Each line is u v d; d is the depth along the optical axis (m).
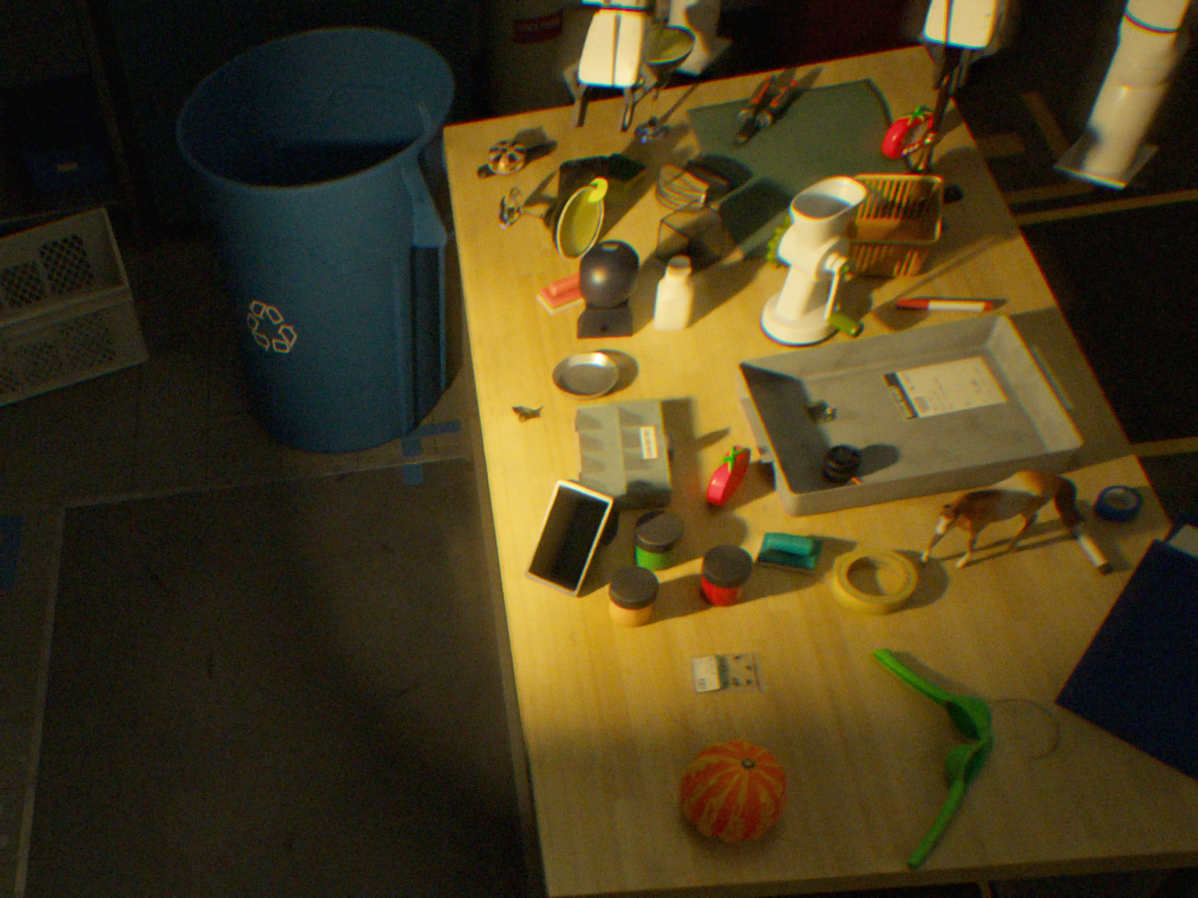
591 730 1.762
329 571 3.151
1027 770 1.612
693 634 1.814
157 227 4.033
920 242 2.020
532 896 2.397
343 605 3.086
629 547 1.916
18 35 3.420
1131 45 1.979
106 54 4.087
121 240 4.033
